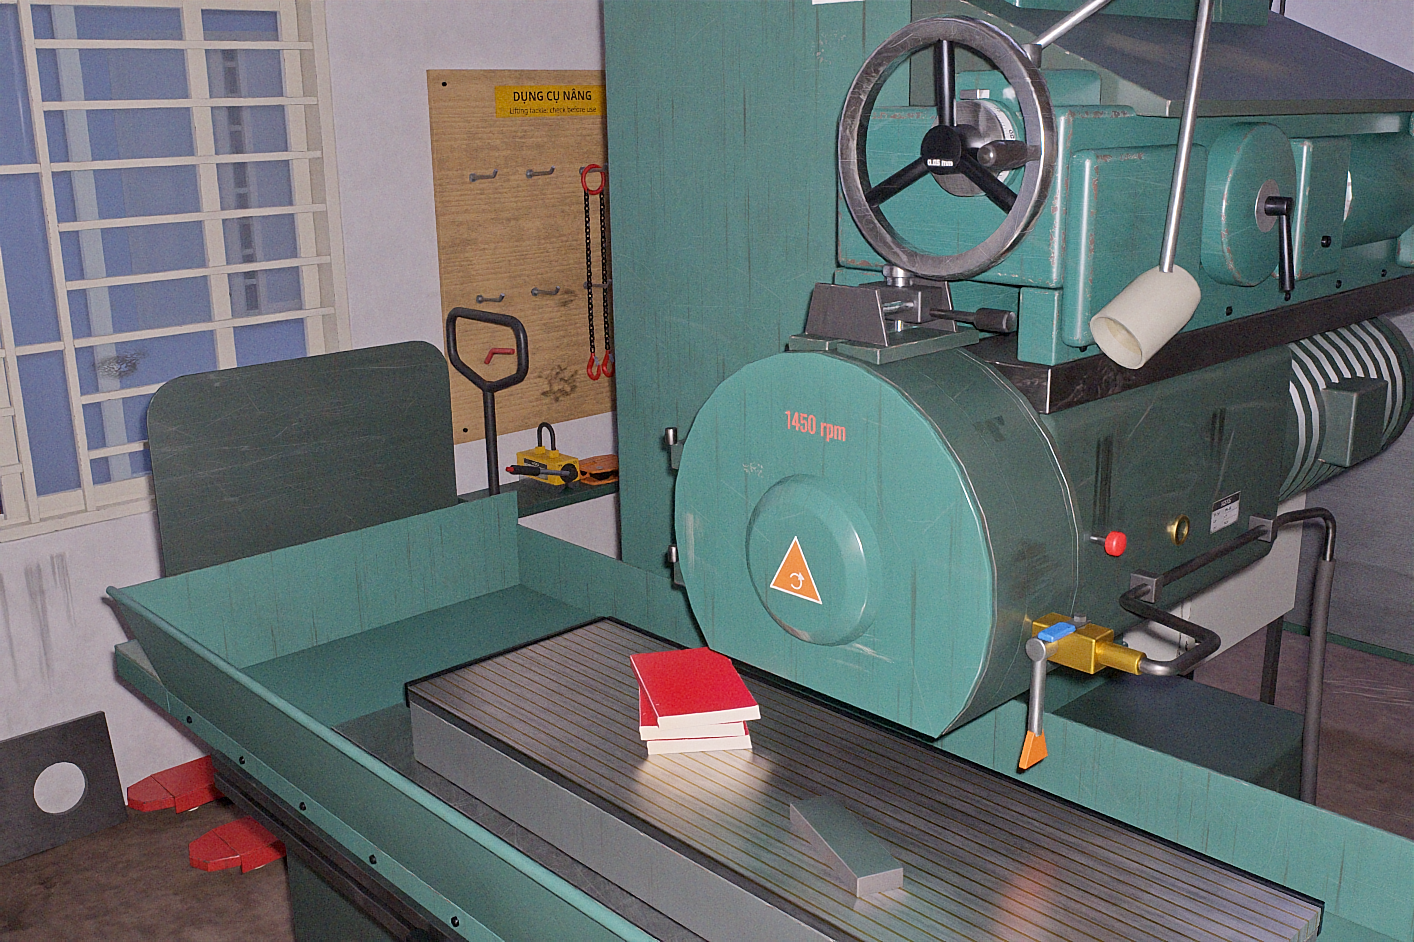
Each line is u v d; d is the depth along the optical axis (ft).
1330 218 5.344
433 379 7.080
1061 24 4.261
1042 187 3.942
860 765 4.770
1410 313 11.325
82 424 10.634
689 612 6.651
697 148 6.410
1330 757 11.911
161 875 10.356
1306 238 5.217
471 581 7.489
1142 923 3.817
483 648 6.819
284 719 4.971
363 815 4.882
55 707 10.839
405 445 7.034
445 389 7.143
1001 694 4.418
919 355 4.426
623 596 7.022
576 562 7.271
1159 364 4.857
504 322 11.561
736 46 6.099
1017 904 3.923
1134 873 4.067
